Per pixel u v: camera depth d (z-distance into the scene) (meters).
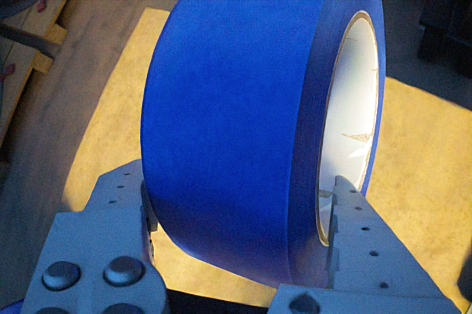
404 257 0.067
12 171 1.394
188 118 0.084
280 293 0.050
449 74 0.943
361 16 0.107
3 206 1.385
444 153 0.224
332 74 0.088
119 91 0.309
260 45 0.076
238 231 0.087
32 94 1.423
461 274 0.208
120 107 0.306
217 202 0.086
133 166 0.115
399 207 0.229
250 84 0.076
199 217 0.092
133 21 1.305
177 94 0.085
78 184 0.308
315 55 0.074
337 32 0.086
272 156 0.074
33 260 1.287
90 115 1.293
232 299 0.252
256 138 0.076
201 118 0.082
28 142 1.384
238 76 0.078
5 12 1.433
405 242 0.224
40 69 1.368
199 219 0.092
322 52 0.078
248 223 0.083
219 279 0.257
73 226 0.060
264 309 0.053
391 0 1.026
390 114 0.240
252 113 0.076
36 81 1.428
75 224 0.061
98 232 0.059
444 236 0.216
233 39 0.080
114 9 1.349
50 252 0.053
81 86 1.332
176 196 0.093
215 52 0.081
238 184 0.080
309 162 0.083
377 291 0.058
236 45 0.079
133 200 0.090
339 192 0.097
